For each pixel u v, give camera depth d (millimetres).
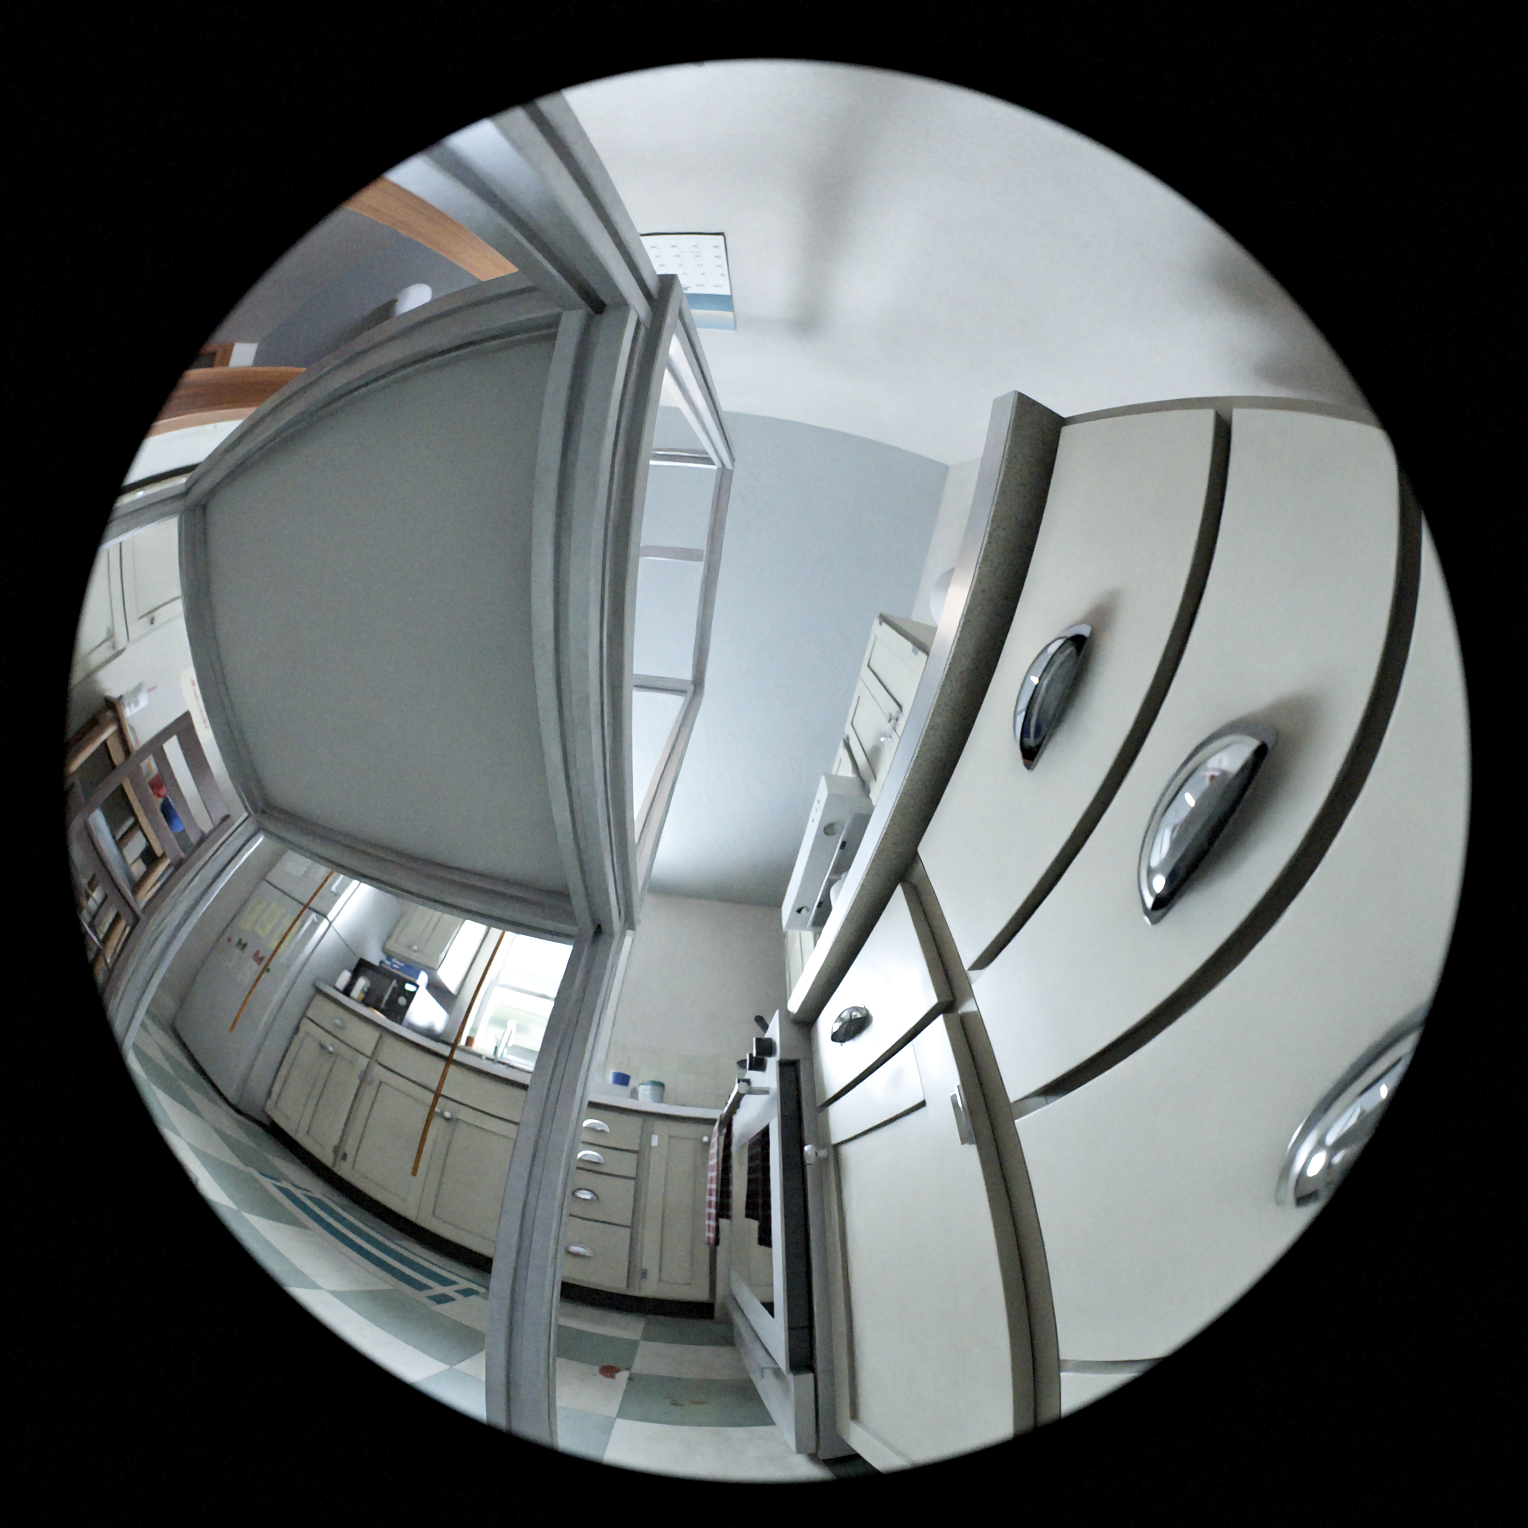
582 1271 575
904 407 966
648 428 216
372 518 207
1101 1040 133
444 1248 450
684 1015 2134
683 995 2247
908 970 356
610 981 394
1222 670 100
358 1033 965
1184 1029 89
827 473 1506
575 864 355
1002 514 245
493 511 228
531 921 408
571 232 55
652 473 1483
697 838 2603
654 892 2890
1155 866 116
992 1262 107
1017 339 401
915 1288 149
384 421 160
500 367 163
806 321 566
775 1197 405
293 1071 618
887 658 1317
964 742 354
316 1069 706
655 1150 1067
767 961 2571
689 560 964
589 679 260
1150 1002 113
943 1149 215
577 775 302
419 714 315
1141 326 180
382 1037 1028
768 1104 576
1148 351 222
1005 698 274
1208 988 94
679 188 154
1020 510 241
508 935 2300
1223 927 88
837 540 1675
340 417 138
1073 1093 135
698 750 2255
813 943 1708
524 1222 152
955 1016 281
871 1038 396
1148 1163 69
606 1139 1057
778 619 1878
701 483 1523
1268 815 75
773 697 2096
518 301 110
